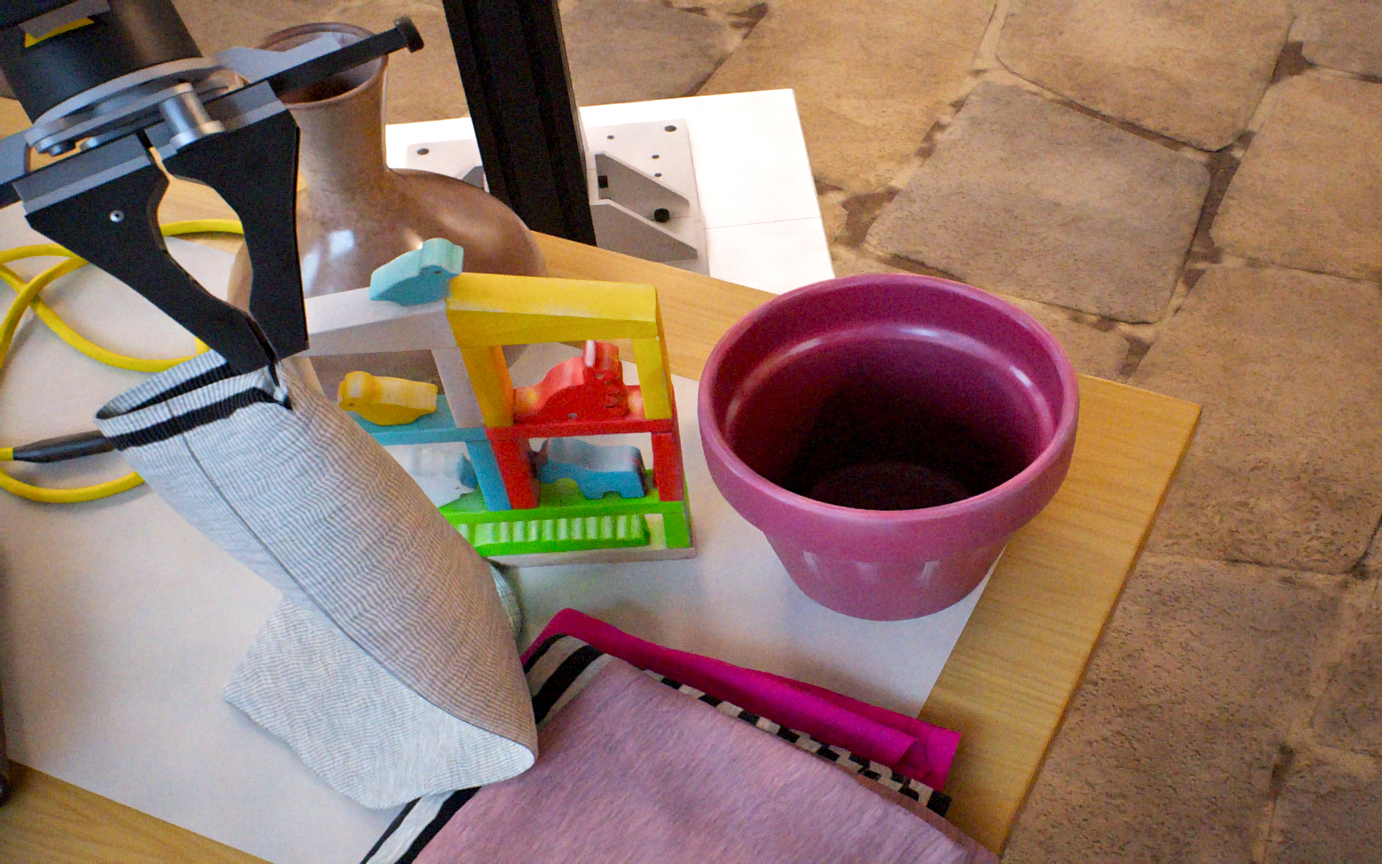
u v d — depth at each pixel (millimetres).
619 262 923
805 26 2177
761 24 2180
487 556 788
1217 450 1741
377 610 629
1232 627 1608
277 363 561
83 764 729
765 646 771
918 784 715
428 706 740
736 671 739
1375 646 1593
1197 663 1583
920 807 697
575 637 756
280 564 608
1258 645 1596
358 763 728
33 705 748
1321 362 1817
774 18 2187
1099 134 2045
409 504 623
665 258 1247
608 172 1242
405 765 718
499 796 684
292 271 554
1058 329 1847
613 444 844
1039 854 1462
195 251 929
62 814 714
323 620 628
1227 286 1887
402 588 631
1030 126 2052
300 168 762
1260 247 1926
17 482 819
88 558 799
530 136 1131
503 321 647
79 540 806
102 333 891
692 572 796
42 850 703
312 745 733
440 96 2091
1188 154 2029
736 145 1345
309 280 791
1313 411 1774
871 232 1939
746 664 765
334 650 759
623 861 673
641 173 1249
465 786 687
